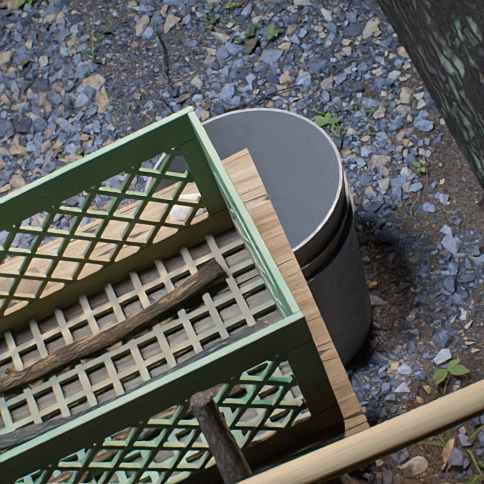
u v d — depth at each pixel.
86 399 1.444
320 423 1.338
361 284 2.102
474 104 2.151
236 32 2.680
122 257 1.501
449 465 2.018
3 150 2.647
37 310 1.508
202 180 1.459
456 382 2.103
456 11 2.228
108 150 1.374
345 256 1.991
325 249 1.908
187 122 1.387
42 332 1.512
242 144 2.095
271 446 1.334
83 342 1.454
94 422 1.193
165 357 1.440
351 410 1.357
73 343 1.456
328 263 1.934
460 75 2.187
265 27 2.664
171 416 1.375
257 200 1.547
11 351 1.494
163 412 1.377
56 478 1.364
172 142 1.399
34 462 1.203
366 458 1.015
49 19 2.840
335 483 1.638
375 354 2.164
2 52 2.824
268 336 1.197
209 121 2.044
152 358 1.442
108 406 1.191
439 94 2.253
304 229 2.250
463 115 2.178
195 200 1.485
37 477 1.401
